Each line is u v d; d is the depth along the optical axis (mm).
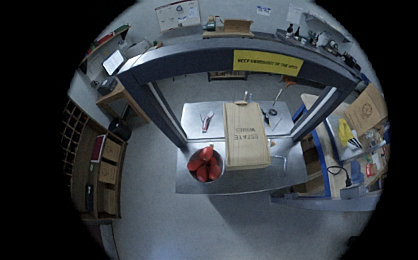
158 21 1087
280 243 916
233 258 863
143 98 262
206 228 1036
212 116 707
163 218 1056
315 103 404
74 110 483
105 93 893
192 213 1106
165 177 1270
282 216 1069
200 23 1333
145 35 1270
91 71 647
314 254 738
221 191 530
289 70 211
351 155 425
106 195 914
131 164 1319
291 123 690
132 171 1278
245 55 187
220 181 550
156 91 307
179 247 906
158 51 187
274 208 1118
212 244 950
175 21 1194
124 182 1201
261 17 1220
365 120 416
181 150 617
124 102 1567
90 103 793
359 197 195
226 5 1031
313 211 1047
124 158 1352
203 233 1008
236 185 542
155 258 778
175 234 980
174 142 551
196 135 654
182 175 560
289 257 799
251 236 988
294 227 990
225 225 1054
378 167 398
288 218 1051
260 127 561
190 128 673
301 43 1245
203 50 174
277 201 996
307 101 652
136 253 752
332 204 342
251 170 572
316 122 427
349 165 454
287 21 1185
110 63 889
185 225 1040
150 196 1158
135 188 1183
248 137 539
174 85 1954
